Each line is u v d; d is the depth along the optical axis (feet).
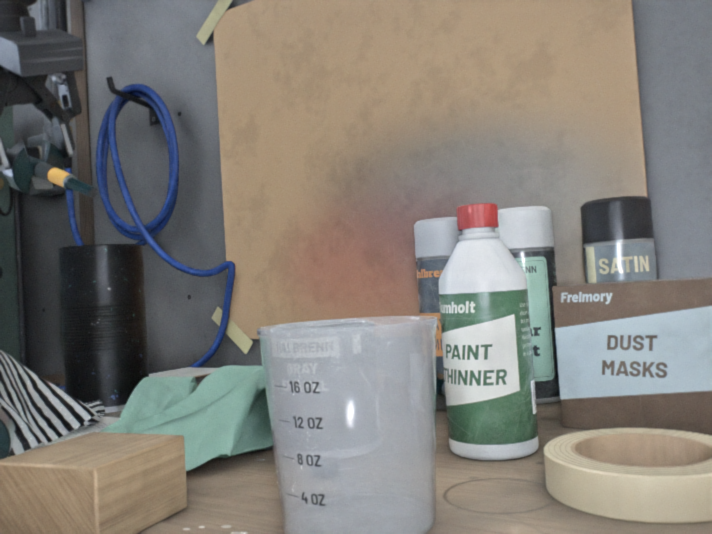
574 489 1.193
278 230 3.256
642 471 1.137
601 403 1.760
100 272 2.584
